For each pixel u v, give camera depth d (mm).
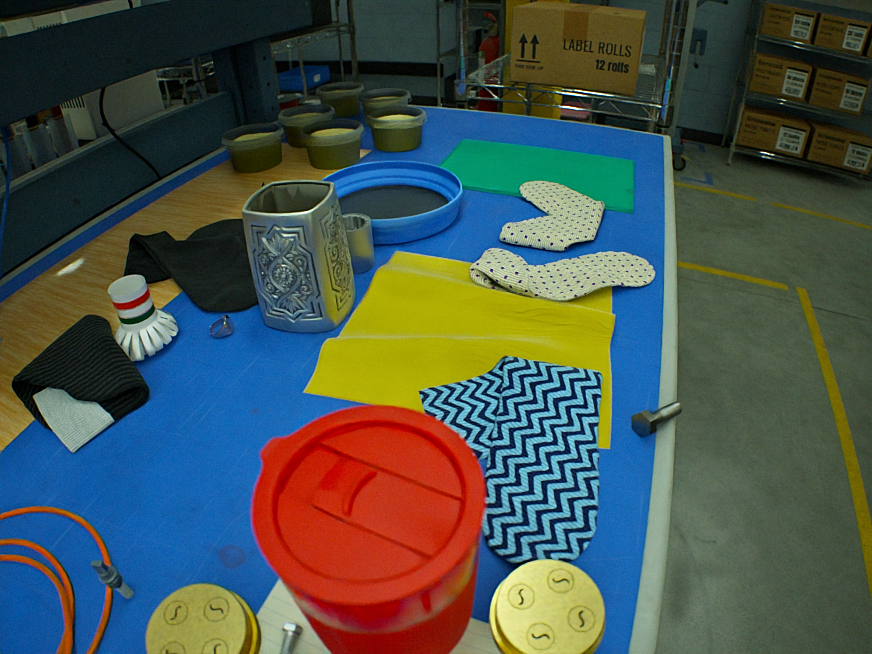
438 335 422
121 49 588
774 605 1028
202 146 885
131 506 293
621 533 281
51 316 456
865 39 2519
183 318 450
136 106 1123
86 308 465
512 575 246
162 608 227
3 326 444
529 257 525
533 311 432
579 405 350
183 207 646
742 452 1406
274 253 386
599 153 783
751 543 1169
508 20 1695
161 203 662
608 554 271
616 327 432
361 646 176
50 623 226
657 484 308
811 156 3105
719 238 2457
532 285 472
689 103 3588
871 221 2718
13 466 310
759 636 974
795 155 3154
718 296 2047
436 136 847
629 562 266
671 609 1056
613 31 909
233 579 259
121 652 220
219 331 421
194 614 226
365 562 160
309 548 164
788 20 2663
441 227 564
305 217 369
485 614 246
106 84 584
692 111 3615
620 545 274
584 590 238
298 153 795
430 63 4116
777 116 3138
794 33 2695
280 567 154
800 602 1023
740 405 1556
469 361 392
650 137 861
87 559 261
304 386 381
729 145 3325
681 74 2952
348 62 4348
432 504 178
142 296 385
